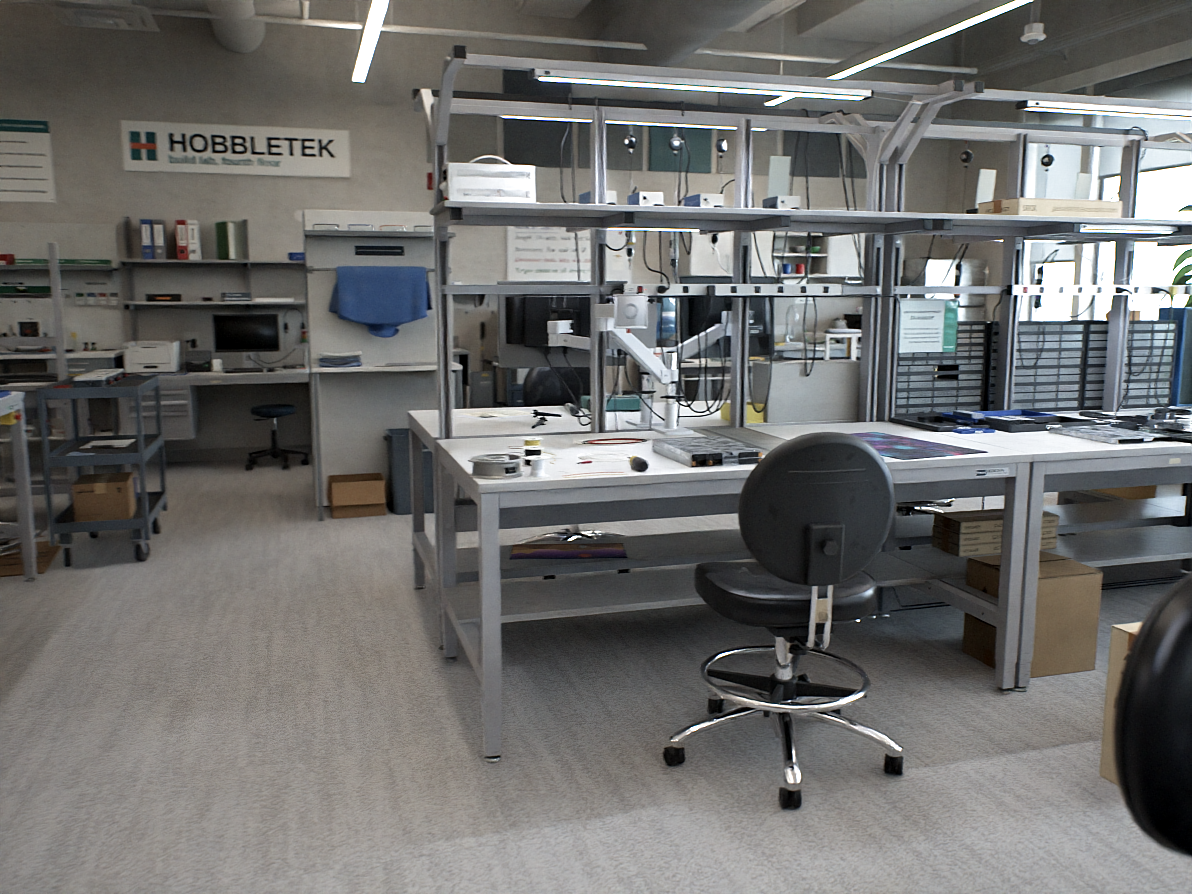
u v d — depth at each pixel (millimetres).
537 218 3507
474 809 2617
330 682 3481
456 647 3668
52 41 7491
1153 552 4107
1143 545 4223
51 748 2974
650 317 3774
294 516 6118
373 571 4889
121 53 7631
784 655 2853
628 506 3792
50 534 4861
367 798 2675
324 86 8073
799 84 3391
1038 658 3503
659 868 2346
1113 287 4279
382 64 8175
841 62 7171
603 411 3760
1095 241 4430
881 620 4140
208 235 7987
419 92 3791
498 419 4184
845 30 8945
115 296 7816
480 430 3840
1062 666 3538
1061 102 3683
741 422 3961
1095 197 8187
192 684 3465
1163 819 1261
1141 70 7550
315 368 5844
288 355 8158
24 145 7532
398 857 2393
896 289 4025
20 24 7418
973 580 3689
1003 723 3140
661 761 2886
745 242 3817
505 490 2763
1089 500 5374
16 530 4663
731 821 2556
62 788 2732
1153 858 2385
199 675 3547
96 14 6488
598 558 4023
